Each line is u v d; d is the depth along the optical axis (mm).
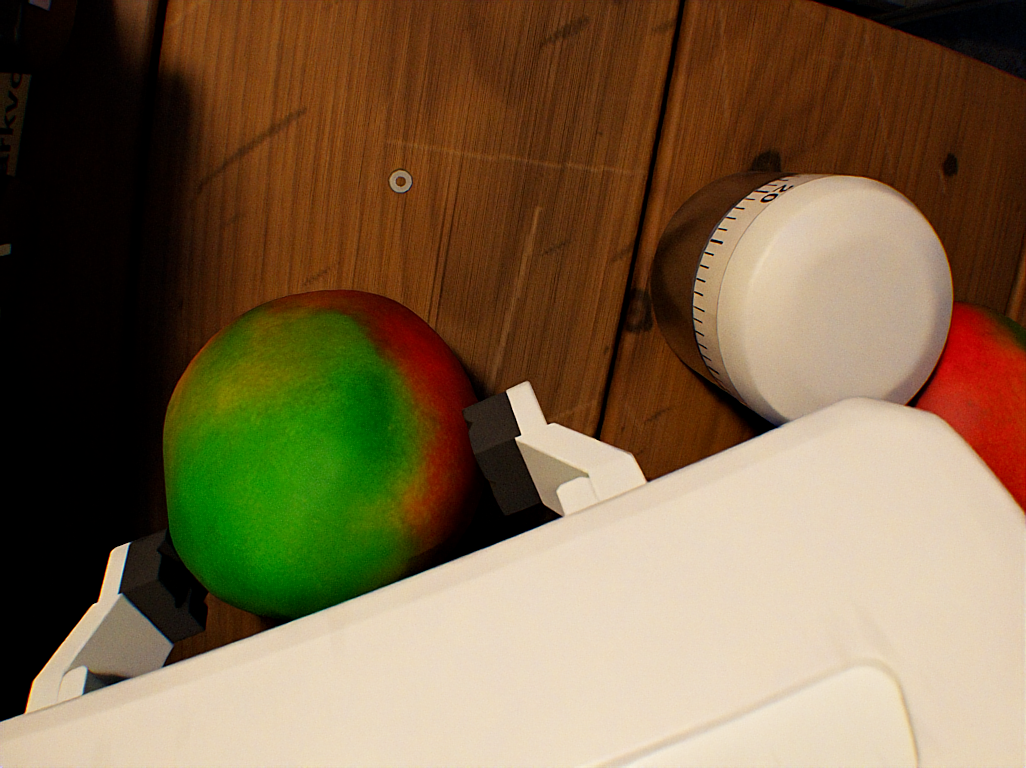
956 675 73
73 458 209
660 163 212
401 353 154
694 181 213
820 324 163
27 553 215
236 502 132
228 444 136
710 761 78
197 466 138
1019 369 178
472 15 193
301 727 95
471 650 97
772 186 175
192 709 103
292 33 188
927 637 77
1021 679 69
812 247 159
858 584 85
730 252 169
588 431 229
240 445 136
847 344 165
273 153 196
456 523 151
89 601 222
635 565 98
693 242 190
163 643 150
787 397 169
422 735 89
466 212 207
